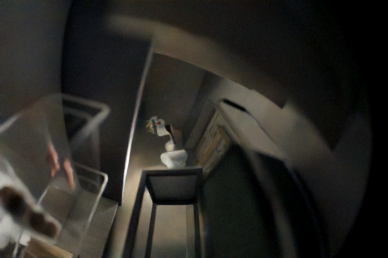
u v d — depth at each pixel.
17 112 0.273
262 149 0.560
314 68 0.081
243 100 0.832
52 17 0.233
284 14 0.058
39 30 0.217
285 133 0.422
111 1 0.282
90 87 0.487
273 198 0.158
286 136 0.413
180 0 0.084
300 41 0.070
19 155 0.311
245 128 0.754
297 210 0.160
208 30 0.101
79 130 0.625
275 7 0.058
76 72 0.449
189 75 2.001
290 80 0.108
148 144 2.006
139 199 0.623
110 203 1.005
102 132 0.616
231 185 0.286
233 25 0.092
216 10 0.085
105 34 0.362
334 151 0.145
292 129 0.381
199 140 1.971
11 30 0.104
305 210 0.159
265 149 0.538
